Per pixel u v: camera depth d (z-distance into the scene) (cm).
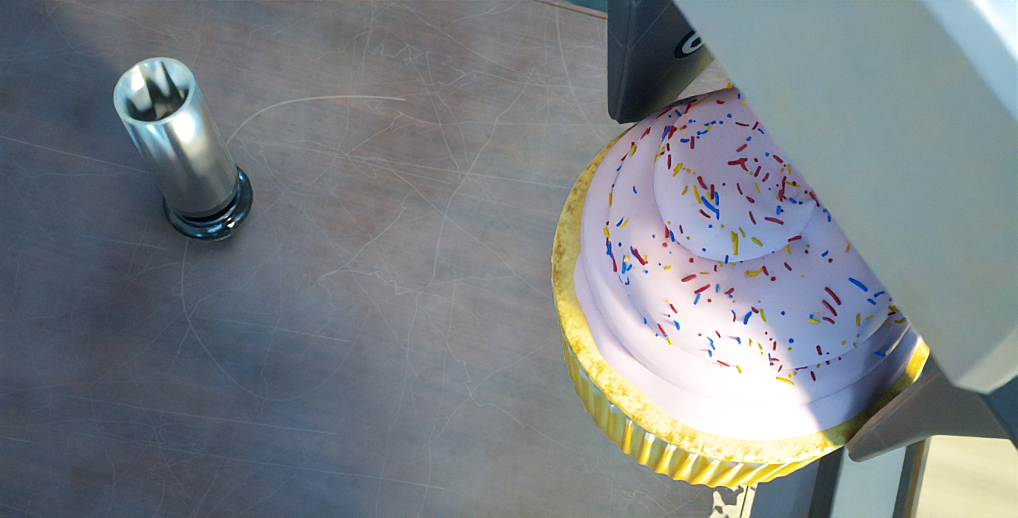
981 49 9.1
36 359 56.3
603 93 60.1
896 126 10.0
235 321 56.9
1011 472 57.1
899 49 9.7
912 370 26.9
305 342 56.7
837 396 26.1
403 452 55.6
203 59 60.1
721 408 26.1
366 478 55.2
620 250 25.8
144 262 57.5
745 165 25.5
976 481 57.0
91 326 56.8
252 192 57.4
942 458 57.2
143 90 53.2
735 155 25.5
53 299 57.0
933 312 10.6
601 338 26.7
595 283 26.4
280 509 54.8
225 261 57.6
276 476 55.2
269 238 57.9
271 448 55.5
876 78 10.0
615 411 27.1
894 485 116.7
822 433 26.4
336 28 60.7
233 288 57.3
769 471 27.6
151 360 56.4
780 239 25.2
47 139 59.0
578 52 60.6
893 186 10.4
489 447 55.7
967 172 9.6
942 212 10.0
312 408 56.0
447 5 61.1
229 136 59.2
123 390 56.0
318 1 61.0
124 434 55.5
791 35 10.6
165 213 57.1
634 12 24.4
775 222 25.1
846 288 25.1
